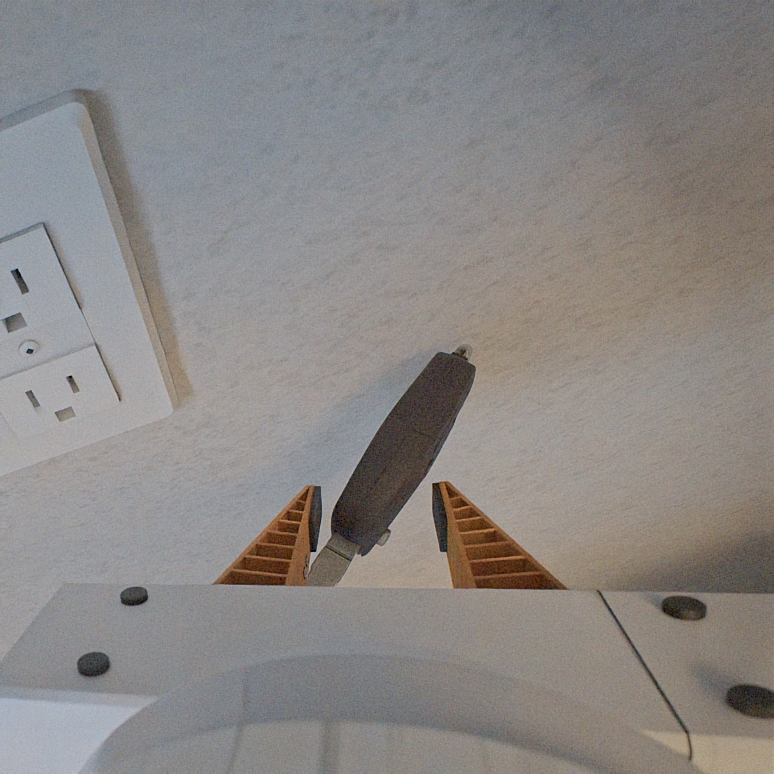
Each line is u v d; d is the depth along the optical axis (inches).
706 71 7.21
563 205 8.31
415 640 5.06
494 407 11.75
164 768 2.79
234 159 6.85
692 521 18.82
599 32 6.60
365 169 7.28
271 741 2.67
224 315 8.58
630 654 4.58
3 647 15.55
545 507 15.78
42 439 9.42
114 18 5.58
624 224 8.81
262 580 7.43
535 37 6.50
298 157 6.99
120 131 6.36
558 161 7.75
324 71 6.32
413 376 10.50
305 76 6.32
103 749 3.72
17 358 8.09
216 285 8.15
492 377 10.99
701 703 4.08
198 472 11.38
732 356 12.09
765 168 8.54
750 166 8.46
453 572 7.86
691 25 6.75
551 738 2.74
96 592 6.47
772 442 15.58
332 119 6.73
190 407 9.93
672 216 8.88
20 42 5.57
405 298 9.04
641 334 10.92
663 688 4.24
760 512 19.46
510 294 9.44
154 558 13.58
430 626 5.20
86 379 8.56
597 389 12.00
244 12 5.76
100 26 5.61
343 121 6.77
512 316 9.84
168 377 9.02
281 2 5.76
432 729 2.57
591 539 18.23
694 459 15.40
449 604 5.44
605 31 6.60
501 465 13.58
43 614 6.23
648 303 10.29
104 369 8.49
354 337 9.46
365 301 8.92
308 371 9.85
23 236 6.72
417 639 5.07
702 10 6.64
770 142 8.21
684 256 9.58
